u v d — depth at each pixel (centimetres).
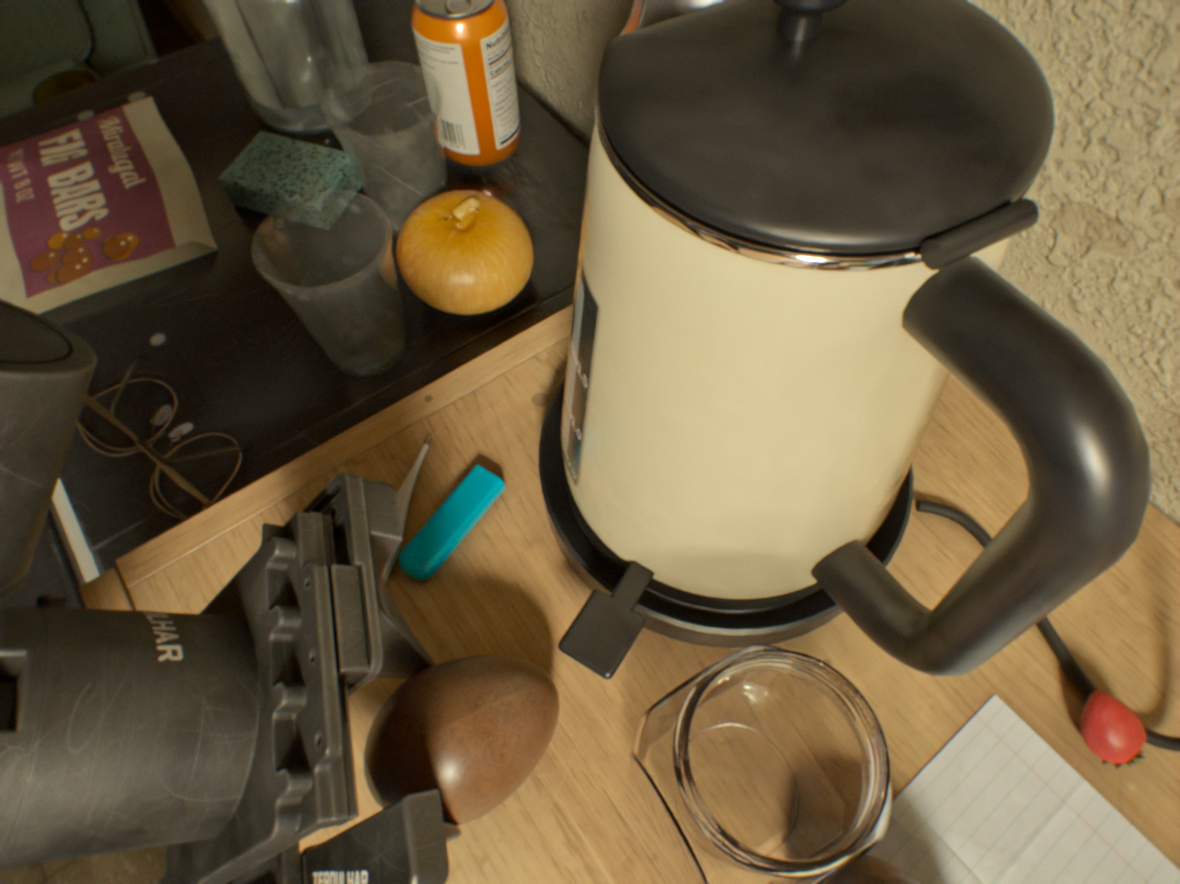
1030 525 18.1
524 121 61.9
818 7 18.1
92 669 16.6
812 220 17.0
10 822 15.3
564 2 59.7
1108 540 16.9
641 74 19.3
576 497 33.6
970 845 30.0
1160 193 31.1
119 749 16.4
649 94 18.9
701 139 18.0
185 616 19.6
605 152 19.6
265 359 50.0
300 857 20.1
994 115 18.3
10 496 13.7
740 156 17.7
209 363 49.9
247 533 37.1
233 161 59.8
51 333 15.4
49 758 15.5
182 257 54.0
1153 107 29.7
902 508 35.1
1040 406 16.5
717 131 18.0
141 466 46.0
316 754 17.3
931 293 18.2
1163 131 29.8
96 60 109.2
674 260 19.1
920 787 31.1
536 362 42.2
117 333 51.2
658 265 19.6
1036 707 32.7
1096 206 33.5
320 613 18.7
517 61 71.4
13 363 13.1
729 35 19.8
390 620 26.1
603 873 29.7
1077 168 33.3
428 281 47.5
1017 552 18.9
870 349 19.8
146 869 109.1
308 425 47.4
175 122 62.3
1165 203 31.1
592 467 29.8
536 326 43.5
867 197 17.1
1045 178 34.8
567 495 36.5
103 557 43.0
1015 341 16.9
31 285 51.7
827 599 33.2
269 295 52.8
